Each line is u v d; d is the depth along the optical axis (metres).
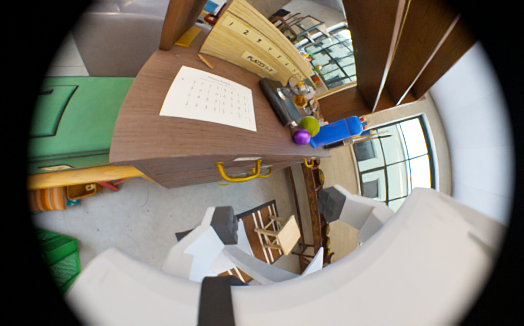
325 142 0.339
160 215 0.448
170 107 0.077
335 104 0.583
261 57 0.164
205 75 0.113
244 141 0.157
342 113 0.565
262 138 0.187
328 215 0.058
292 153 0.255
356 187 1.104
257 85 0.214
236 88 0.161
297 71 0.224
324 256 1.089
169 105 0.075
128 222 0.228
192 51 0.087
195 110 0.103
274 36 0.108
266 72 0.219
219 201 0.847
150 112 0.058
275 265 1.087
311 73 0.232
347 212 0.052
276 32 0.099
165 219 0.469
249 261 0.523
